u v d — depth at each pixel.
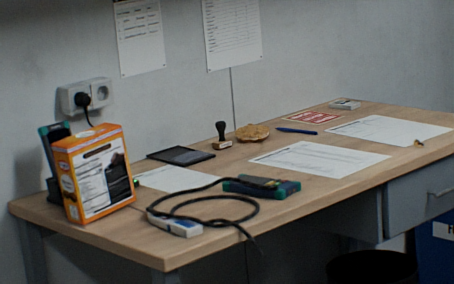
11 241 2.409
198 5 2.708
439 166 2.552
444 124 2.728
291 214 2.174
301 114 2.961
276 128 2.815
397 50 3.313
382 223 2.467
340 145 2.615
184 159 2.575
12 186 2.391
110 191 2.214
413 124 2.751
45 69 2.410
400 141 2.599
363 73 3.209
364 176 2.344
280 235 3.050
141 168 2.563
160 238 2.059
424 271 3.420
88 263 2.576
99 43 2.507
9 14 2.321
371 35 3.212
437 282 3.388
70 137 2.183
